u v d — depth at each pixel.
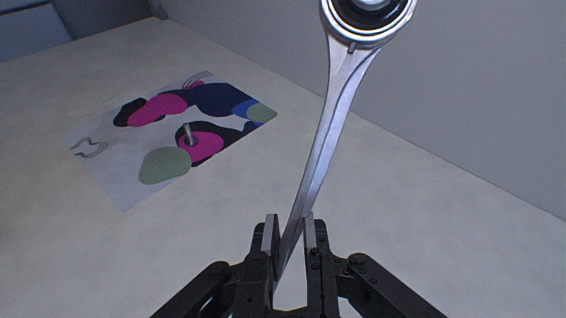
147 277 0.449
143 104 0.737
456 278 0.448
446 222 0.513
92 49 0.934
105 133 0.665
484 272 0.454
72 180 0.577
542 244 0.486
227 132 0.667
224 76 0.830
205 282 0.136
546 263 0.464
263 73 0.840
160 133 0.665
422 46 0.521
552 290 0.437
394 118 0.644
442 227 0.507
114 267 0.460
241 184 0.570
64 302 0.426
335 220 0.516
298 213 0.176
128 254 0.474
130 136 0.658
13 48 1.162
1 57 1.151
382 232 0.500
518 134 0.492
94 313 0.416
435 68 0.526
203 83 0.801
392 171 0.592
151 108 0.726
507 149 0.516
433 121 0.584
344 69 0.163
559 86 0.422
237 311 0.114
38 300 0.428
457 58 0.493
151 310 0.418
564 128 0.444
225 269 0.142
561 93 0.424
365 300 0.142
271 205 0.537
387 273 0.131
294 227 0.177
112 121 0.693
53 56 0.903
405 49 0.545
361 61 0.161
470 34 0.461
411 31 0.520
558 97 0.429
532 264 0.463
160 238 0.493
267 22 0.753
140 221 0.515
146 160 0.609
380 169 0.596
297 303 0.424
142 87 0.792
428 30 0.500
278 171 0.592
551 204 0.516
